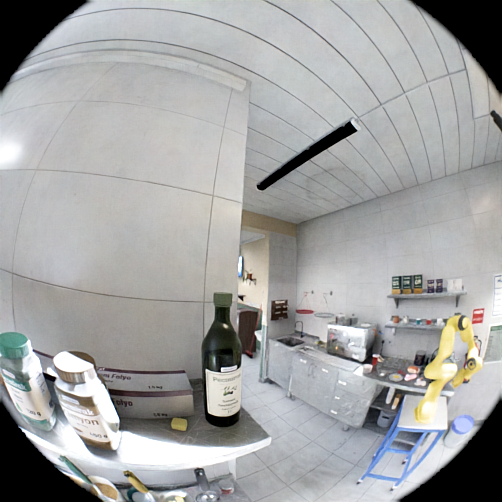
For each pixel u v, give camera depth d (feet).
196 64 1.502
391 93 1.661
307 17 0.794
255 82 2.217
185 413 0.782
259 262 13.578
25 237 0.568
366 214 6.395
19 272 0.495
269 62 1.768
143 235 1.208
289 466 2.122
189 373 1.200
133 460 0.242
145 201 1.241
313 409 5.032
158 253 1.256
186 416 0.779
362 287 6.200
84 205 0.946
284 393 6.580
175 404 0.771
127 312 1.052
